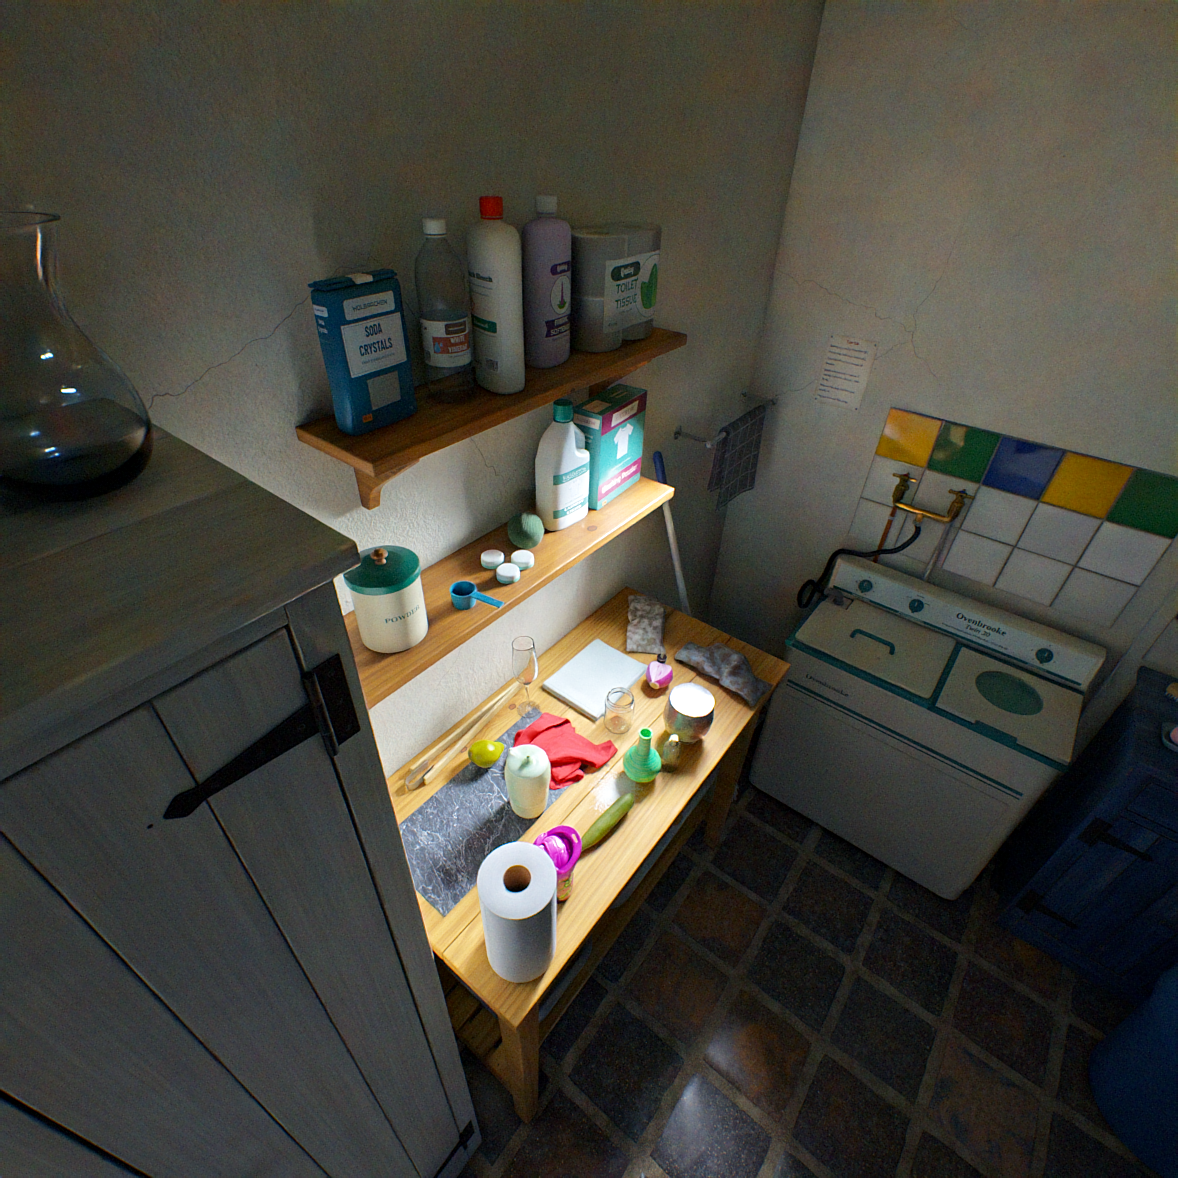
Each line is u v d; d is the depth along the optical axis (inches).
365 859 28.02
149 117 25.37
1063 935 73.88
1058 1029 70.49
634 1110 63.95
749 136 60.14
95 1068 20.26
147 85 24.94
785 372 80.53
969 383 68.51
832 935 77.97
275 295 31.89
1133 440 62.10
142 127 25.32
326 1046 31.09
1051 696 69.01
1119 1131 62.31
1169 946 66.35
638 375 61.41
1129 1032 61.97
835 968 74.96
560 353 44.28
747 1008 71.43
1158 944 67.02
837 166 66.87
